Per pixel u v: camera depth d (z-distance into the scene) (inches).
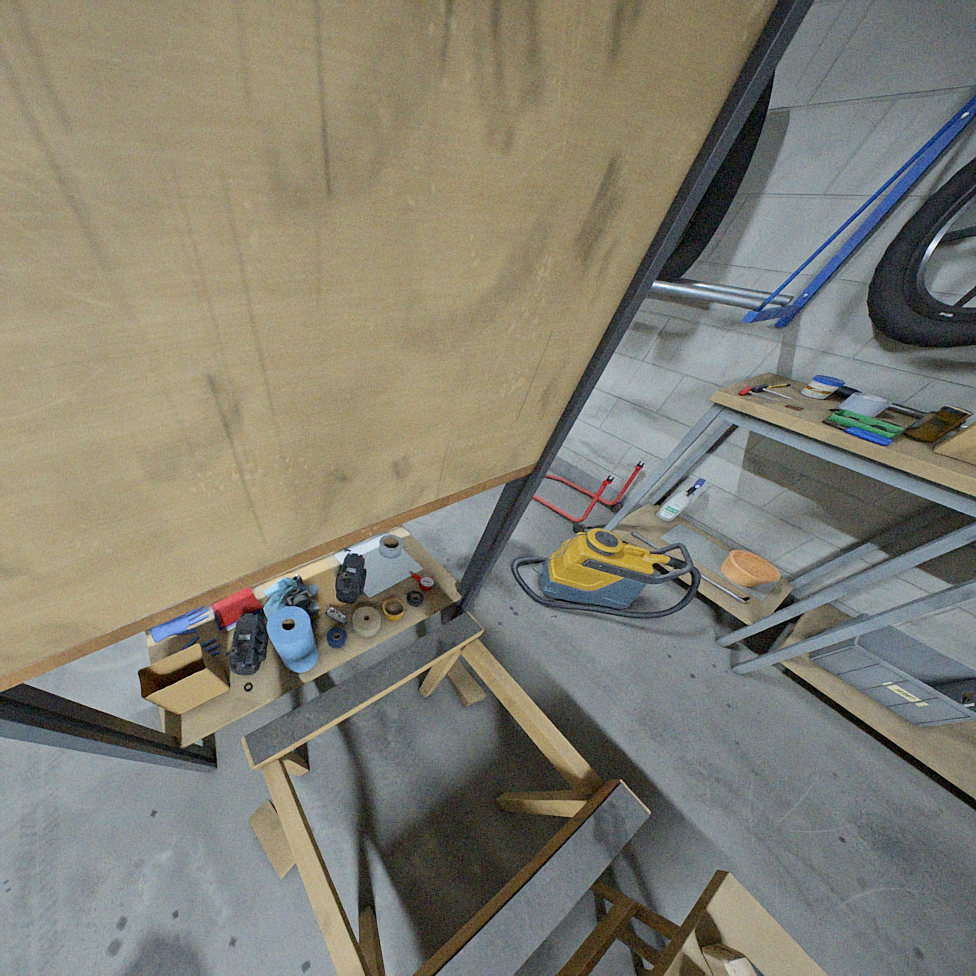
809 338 45.21
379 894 35.20
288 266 9.69
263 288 9.78
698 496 65.02
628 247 15.83
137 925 32.97
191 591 17.88
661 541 63.63
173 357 9.89
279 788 23.51
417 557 53.72
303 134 7.79
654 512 69.79
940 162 32.79
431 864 36.97
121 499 12.24
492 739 46.03
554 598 62.50
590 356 21.02
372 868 36.68
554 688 50.94
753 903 19.37
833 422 36.27
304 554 20.86
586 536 54.74
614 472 77.68
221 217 8.17
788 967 17.56
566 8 8.36
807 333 45.17
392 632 44.66
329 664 41.53
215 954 31.82
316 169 8.39
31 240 6.86
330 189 8.84
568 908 18.16
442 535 73.28
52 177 6.42
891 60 32.63
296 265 9.77
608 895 30.00
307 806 40.54
